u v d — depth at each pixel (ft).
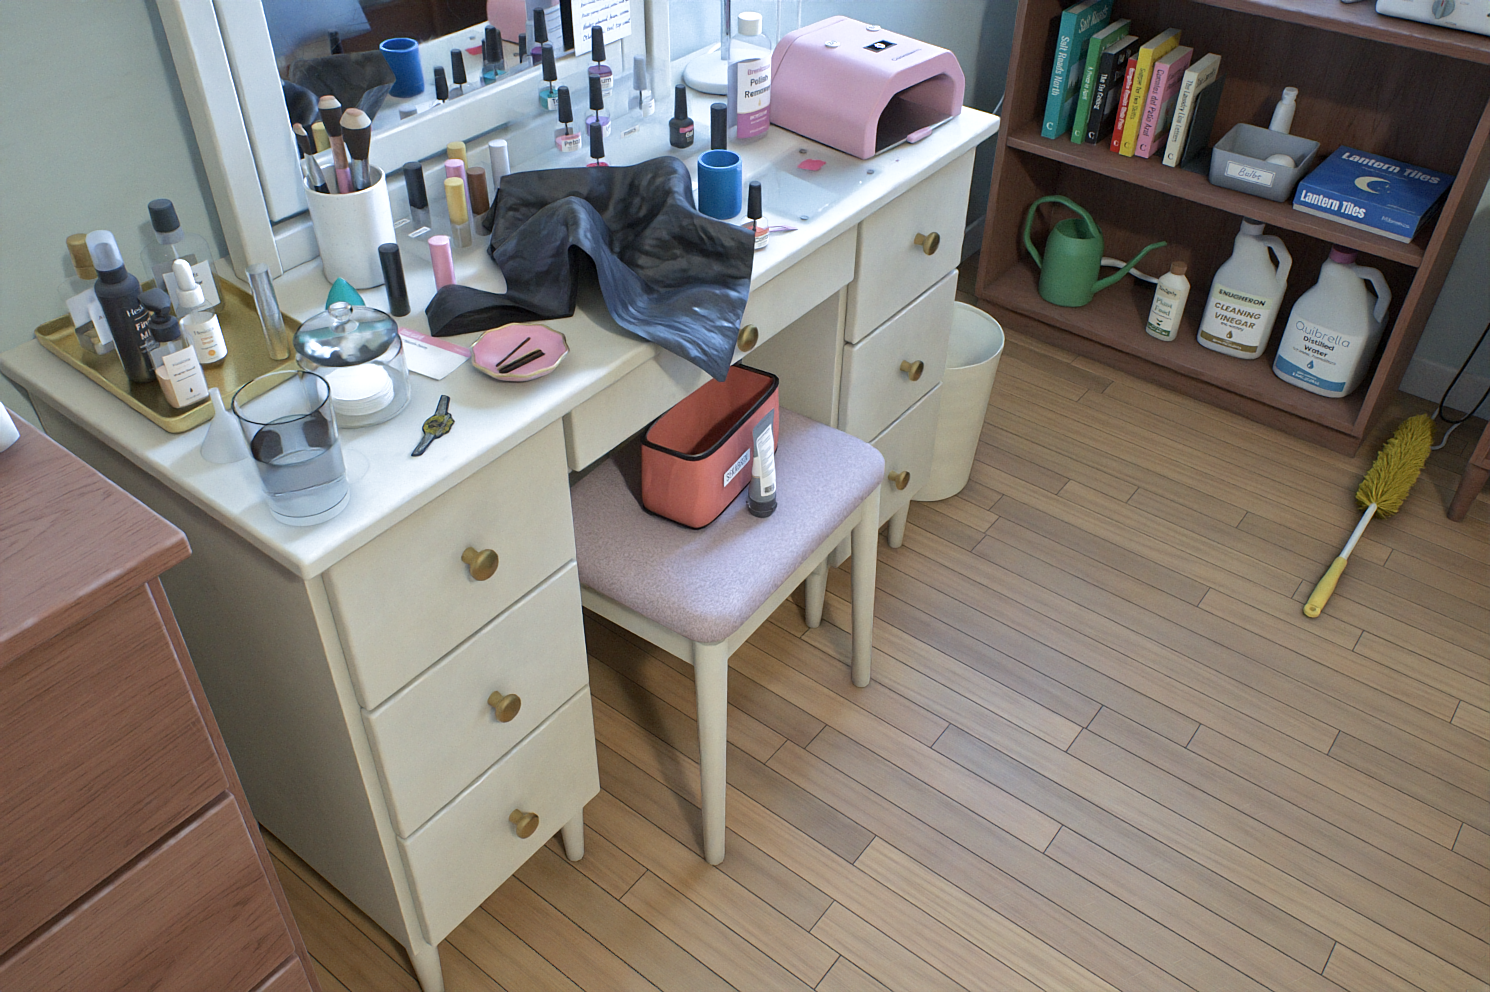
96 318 3.722
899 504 6.343
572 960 4.982
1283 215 7.080
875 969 4.968
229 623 3.881
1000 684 6.137
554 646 4.290
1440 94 7.117
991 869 5.328
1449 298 7.699
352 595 3.381
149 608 2.781
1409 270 7.700
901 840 5.433
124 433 3.525
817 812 5.541
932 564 6.803
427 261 4.303
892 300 5.317
